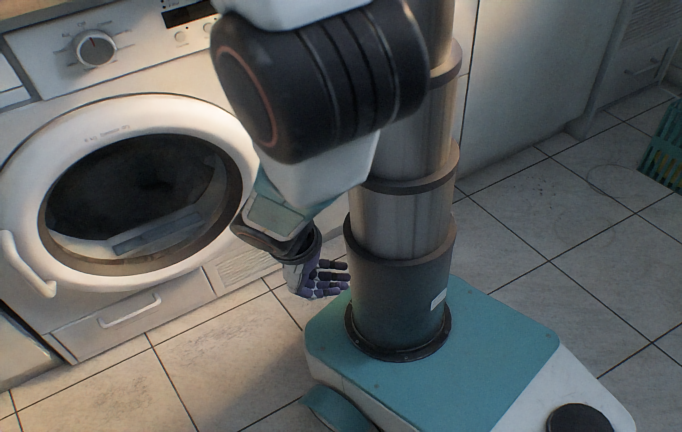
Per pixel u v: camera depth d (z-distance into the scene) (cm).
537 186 161.6
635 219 151.3
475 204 158.2
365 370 102.5
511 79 136.2
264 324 135.5
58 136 84.6
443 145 67.6
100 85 86.2
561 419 93.4
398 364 103.0
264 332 134.0
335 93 29.6
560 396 97.7
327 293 79.8
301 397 113.6
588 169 165.1
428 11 52.8
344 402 107.8
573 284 138.4
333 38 29.2
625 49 162.0
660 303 133.5
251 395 123.4
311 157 33.0
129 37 82.8
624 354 125.2
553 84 147.0
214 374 127.3
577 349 126.6
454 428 94.6
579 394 97.7
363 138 37.0
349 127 31.7
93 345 126.7
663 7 158.3
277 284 143.2
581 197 157.8
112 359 131.3
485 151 152.5
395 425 101.3
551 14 127.0
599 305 134.0
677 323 129.7
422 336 100.6
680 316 130.9
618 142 172.3
